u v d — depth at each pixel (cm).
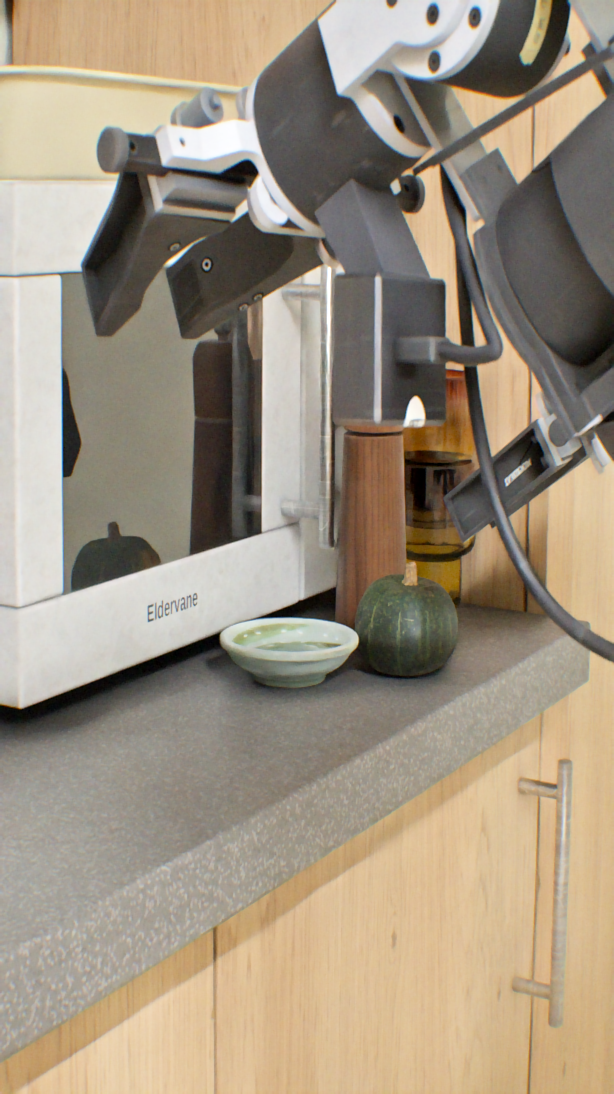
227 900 87.3
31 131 108.8
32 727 103.7
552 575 134.5
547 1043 141.3
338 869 106.2
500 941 130.3
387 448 121.7
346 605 123.2
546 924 138.8
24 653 100.9
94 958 77.5
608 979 154.2
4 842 84.8
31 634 101.4
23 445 99.6
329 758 98.7
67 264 102.0
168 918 82.7
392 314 59.8
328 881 105.1
